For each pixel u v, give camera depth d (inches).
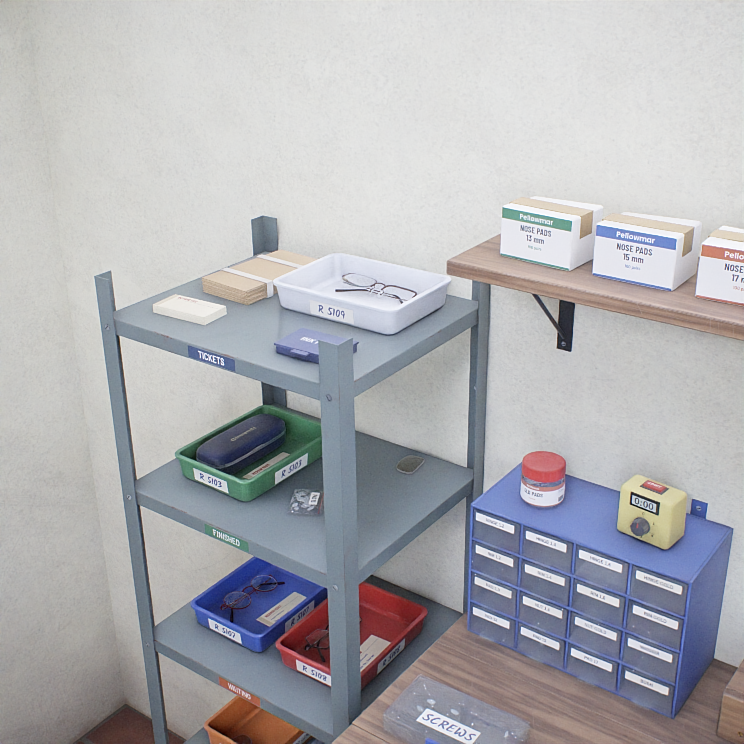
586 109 53.17
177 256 75.34
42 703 93.37
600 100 52.57
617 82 51.74
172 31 68.08
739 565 57.03
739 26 47.49
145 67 70.67
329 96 62.43
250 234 70.26
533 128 55.28
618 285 48.67
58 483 88.78
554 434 61.26
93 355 85.57
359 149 62.47
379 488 63.47
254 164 67.87
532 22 53.27
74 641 94.74
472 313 59.34
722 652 59.61
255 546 58.50
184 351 56.29
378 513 60.97
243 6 63.92
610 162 53.40
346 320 57.38
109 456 89.25
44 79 77.26
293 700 62.97
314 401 72.17
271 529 59.63
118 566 94.46
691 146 50.66
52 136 78.99
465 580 69.13
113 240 78.98
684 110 50.26
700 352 54.08
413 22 57.34
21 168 78.54
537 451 59.15
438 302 59.15
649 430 57.43
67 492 89.83
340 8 59.82
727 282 46.02
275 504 62.01
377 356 53.91
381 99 60.32
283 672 65.20
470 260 52.12
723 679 58.35
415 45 57.76
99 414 87.97
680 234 47.08
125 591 95.23
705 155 50.41
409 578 72.67
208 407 79.16
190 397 80.02
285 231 68.29
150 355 81.15
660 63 50.17
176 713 97.33
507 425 63.06
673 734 54.68
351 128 62.29
